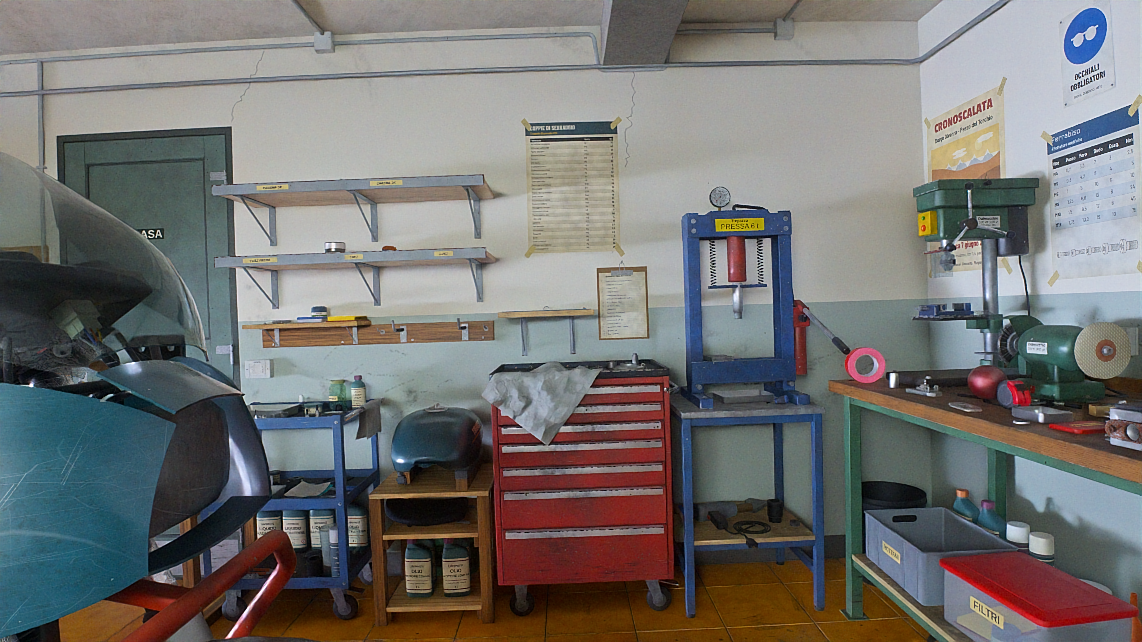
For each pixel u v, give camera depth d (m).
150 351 0.741
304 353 2.742
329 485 2.531
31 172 2.716
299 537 2.636
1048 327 1.685
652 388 2.263
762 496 2.773
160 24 2.531
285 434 2.746
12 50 2.670
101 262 0.654
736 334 2.760
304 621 2.346
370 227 2.737
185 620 0.586
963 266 2.503
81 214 2.725
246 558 0.713
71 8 2.350
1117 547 1.793
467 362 2.750
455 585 2.366
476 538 2.299
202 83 2.689
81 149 2.720
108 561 0.480
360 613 2.405
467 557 2.377
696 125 2.745
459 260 2.574
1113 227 1.780
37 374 0.687
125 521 0.493
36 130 2.714
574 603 2.444
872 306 2.765
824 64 2.724
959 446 2.568
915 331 2.769
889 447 2.775
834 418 2.771
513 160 2.739
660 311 2.755
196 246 2.743
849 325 2.765
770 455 2.770
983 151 2.349
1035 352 1.692
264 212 2.731
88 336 0.598
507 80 2.733
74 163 2.721
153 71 2.716
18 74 2.709
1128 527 1.754
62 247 2.724
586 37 2.734
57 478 0.472
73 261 2.727
